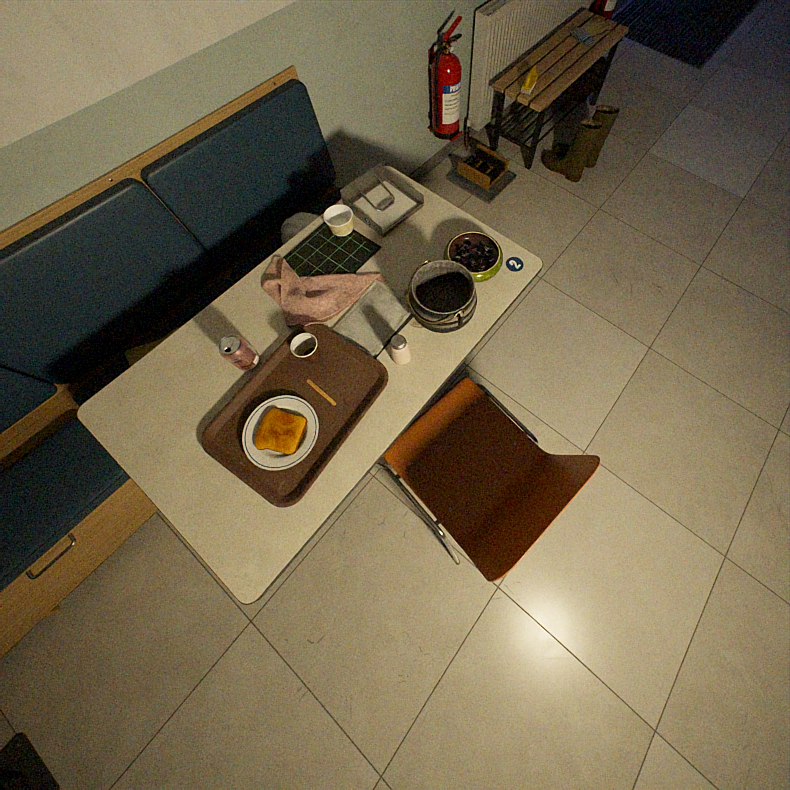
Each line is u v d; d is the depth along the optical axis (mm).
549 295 2045
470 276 1021
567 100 2748
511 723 1314
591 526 1577
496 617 1437
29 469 1198
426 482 1217
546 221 2261
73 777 1239
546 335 1944
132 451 954
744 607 1472
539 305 2017
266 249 1576
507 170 2407
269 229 1581
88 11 896
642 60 2975
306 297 1110
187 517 895
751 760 1295
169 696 1325
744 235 2254
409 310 1134
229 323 1111
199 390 1024
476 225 1286
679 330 1975
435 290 1138
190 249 1358
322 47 1379
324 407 1010
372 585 1471
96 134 1029
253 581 844
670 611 1460
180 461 947
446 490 1211
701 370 1883
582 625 1433
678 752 1299
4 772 1225
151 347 1369
